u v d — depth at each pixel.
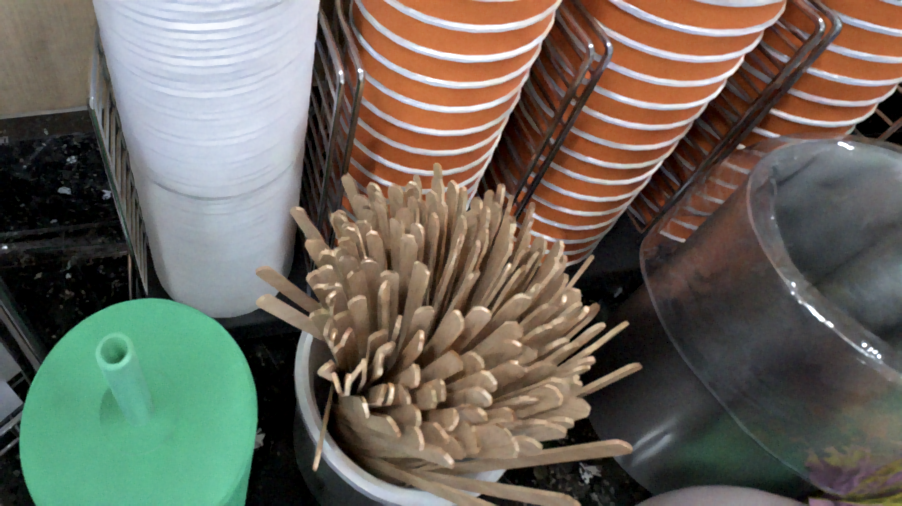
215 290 0.334
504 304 0.238
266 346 0.380
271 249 0.321
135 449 0.185
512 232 0.226
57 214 0.427
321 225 0.309
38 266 0.418
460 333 0.217
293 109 0.253
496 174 0.366
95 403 0.194
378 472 0.276
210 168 0.253
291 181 0.293
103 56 0.266
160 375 0.200
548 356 0.209
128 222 0.305
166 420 0.191
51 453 0.185
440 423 0.195
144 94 0.233
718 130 0.318
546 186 0.333
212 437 0.187
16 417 0.305
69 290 0.406
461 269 0.251
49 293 0.405
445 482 0.234
